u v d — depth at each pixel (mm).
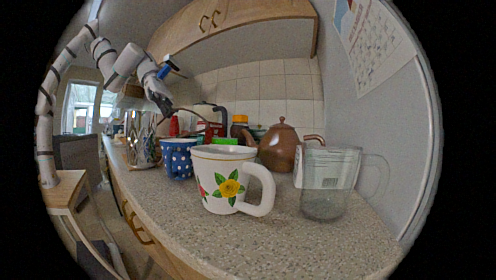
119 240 396
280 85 596
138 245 477
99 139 1429
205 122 340
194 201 146
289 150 268
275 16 280
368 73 110
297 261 51
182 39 500
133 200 109
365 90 135
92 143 861
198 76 844
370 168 122
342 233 64
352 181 152
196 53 552
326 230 78
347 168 157
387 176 71
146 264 333
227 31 390
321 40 322
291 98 575
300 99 555
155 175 209
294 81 562
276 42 441
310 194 166
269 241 81
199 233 88
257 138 525
